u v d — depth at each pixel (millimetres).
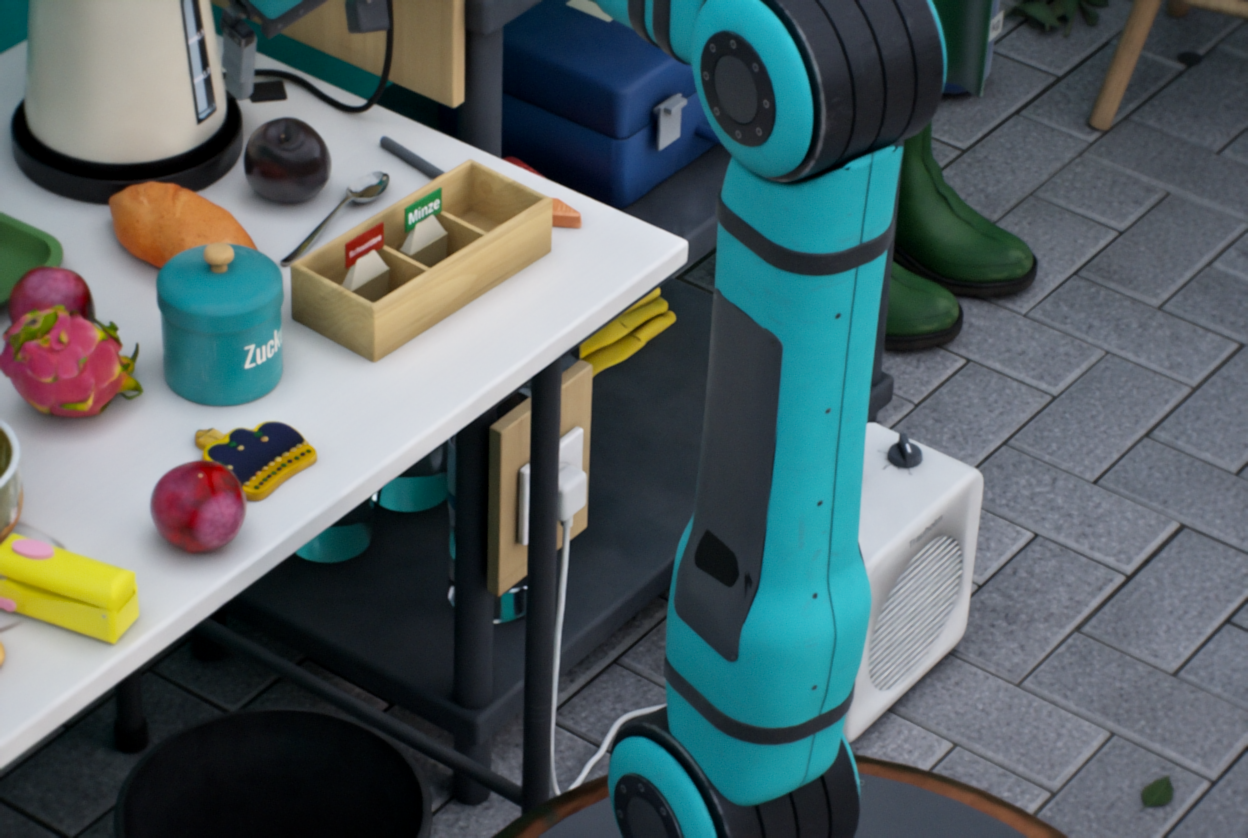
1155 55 4478
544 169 3273
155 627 2357
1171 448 3820
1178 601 3613
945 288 3968
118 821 2913
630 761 2383
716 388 2180
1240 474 3790
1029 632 3564
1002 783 3385
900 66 2004
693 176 3298
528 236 2694
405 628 3351
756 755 2303
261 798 3071
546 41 3230
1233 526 3714
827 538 2209
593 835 2666
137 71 2710
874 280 2105
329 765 3050
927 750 3418
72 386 2484
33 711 2287
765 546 2204
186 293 2513
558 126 3235
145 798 2981
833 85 1980
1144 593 3622
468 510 3122
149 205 2674
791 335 2105
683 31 2085
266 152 2732
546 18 3263
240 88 2604
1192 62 4462
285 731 3042
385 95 3395
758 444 2163
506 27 3247
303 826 3087
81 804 3323
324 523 2473
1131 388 3904
